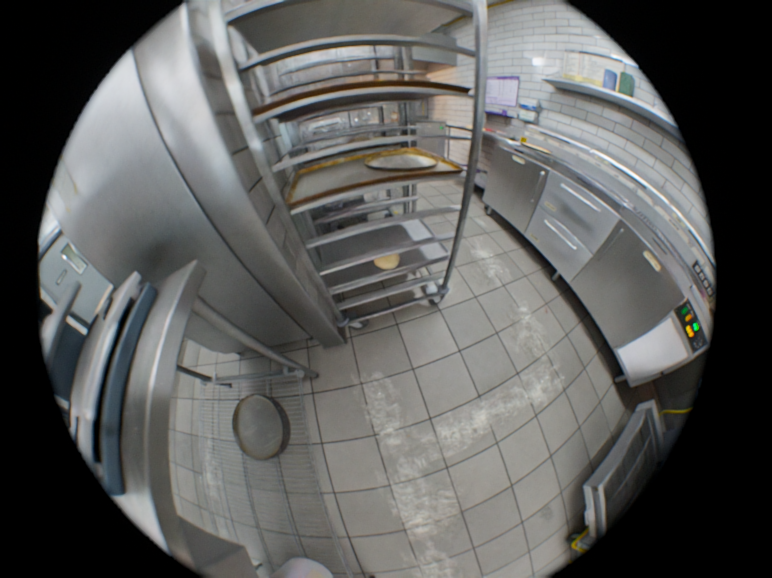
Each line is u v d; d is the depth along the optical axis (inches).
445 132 103.32
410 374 35.55
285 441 19.11
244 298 22.88
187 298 9.25
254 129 9.35
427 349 38.54
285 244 20.76
